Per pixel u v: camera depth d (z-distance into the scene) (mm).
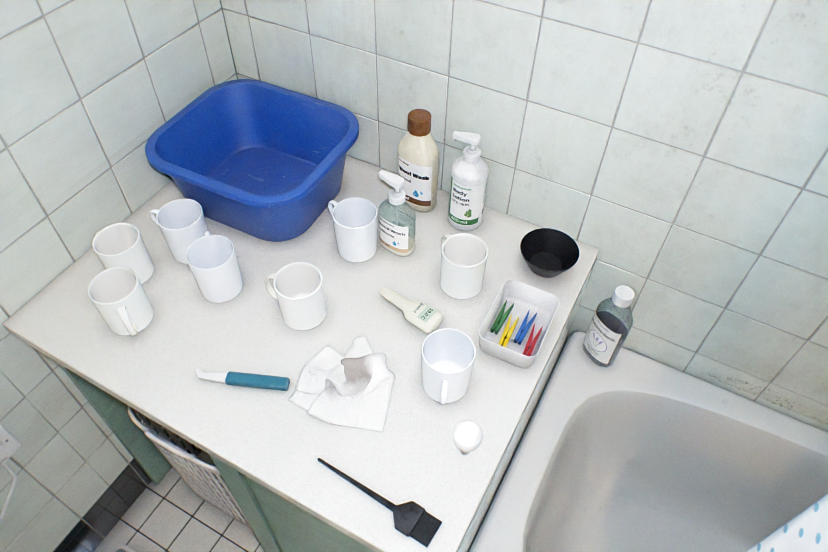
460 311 1112
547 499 1299
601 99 1000
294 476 910
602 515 1512
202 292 1104
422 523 864
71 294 1123
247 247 1205
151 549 1592
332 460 927
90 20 1015
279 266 1175
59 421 1301
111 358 1036
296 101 1282
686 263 1141
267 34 1261
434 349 1000
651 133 998
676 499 1500
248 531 1628
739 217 1022
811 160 899
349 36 1163
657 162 1028
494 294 1139
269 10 1214
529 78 1039
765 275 1074
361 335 1075
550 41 975
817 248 990
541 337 1073
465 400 996
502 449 943
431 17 1050
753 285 1100
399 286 1148
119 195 1219
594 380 1311
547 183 1174
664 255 1153
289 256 1191
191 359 1038
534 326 1076
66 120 1047
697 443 1356
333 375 957
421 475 914
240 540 1612
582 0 906
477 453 938
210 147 1320
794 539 583
